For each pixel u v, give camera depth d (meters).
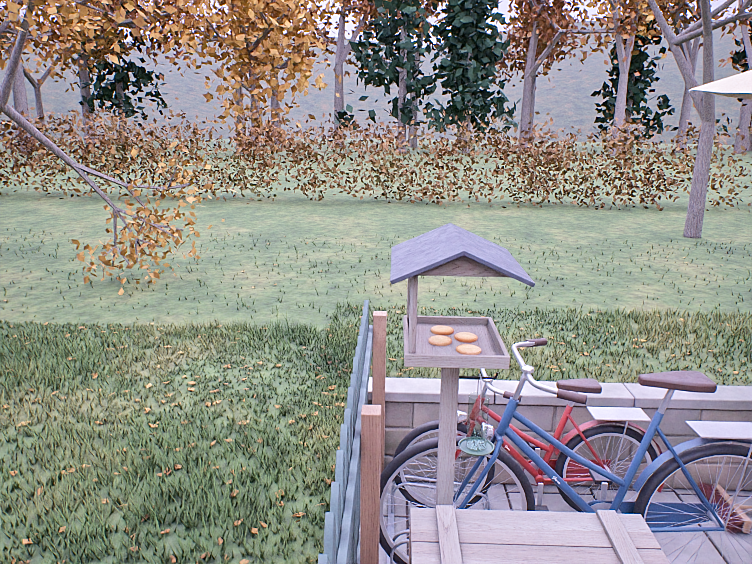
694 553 2.470
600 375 4.612
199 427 3.651
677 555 2.718
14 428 3.709
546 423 3.124
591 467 2.395
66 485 3.148
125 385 4.300
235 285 6.846
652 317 5.925
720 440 2.352
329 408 4.026
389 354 4.821
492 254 1.688
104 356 4.765
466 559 1.517
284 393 4.196
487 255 1.627
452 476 1.899
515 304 6.229
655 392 3.121
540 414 3.112
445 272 1.598
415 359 1.649
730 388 3.179
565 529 1.633
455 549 1.528
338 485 1.448
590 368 4.675
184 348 4.990
